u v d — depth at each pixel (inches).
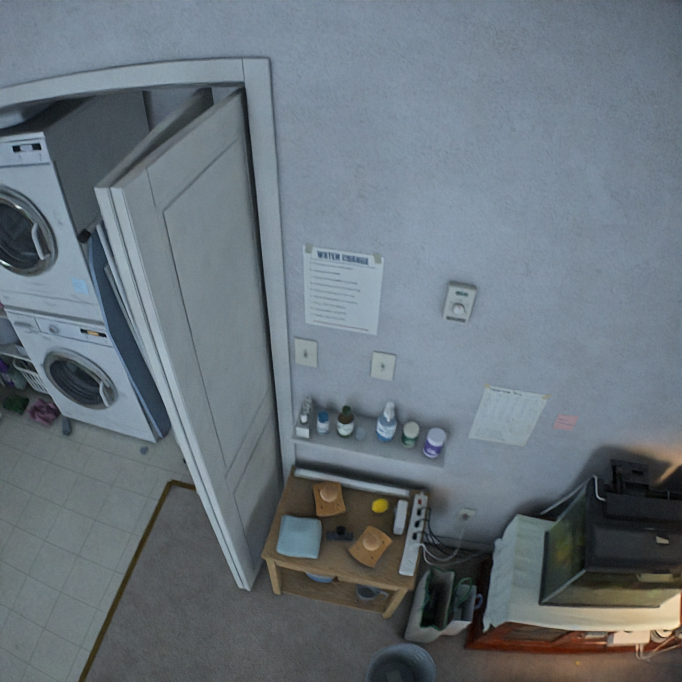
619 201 34.77
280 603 84.83
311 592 83.40
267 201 47.64
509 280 45.47
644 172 31.67
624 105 28.52
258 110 40.68
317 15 33.02
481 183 39.43
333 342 59.61
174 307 39.07
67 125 62.21
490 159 37.47
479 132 36.09
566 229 39.13
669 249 35.27
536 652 69.31
